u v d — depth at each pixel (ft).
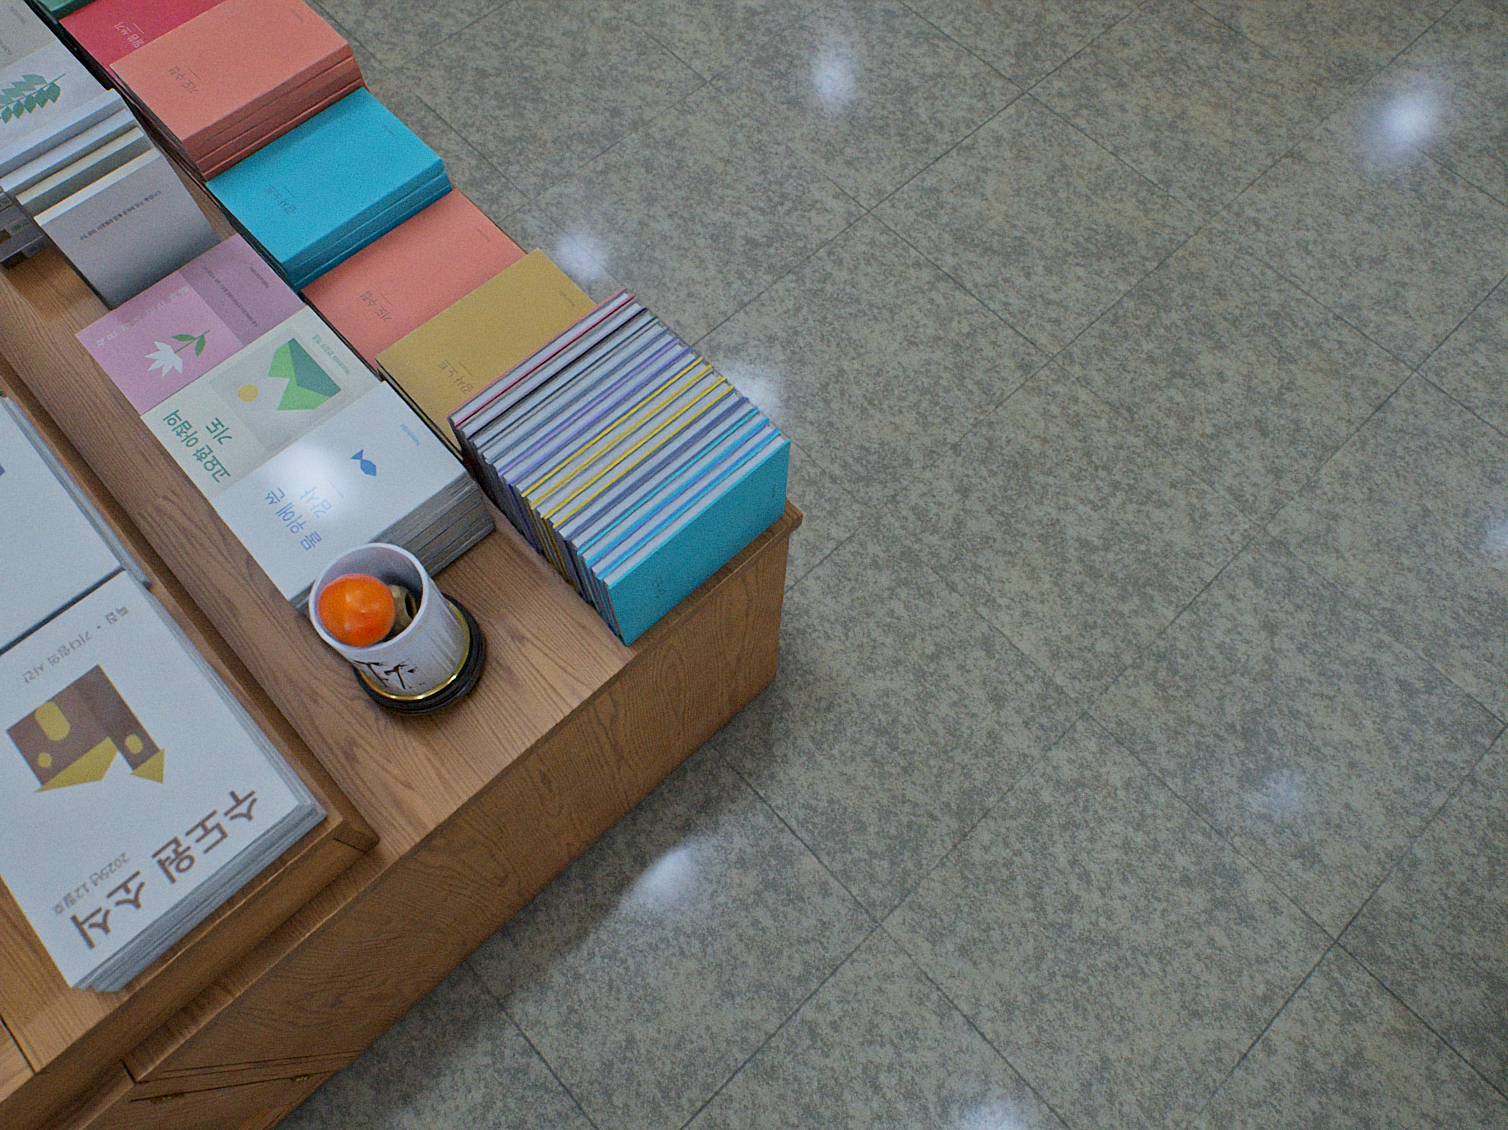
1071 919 4.772
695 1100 4.467
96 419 3.587
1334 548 5.522
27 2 4.201
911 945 4.722
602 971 4.668
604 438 3.029
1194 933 4.752
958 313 6.101
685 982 4.653
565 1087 4.483
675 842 4.893
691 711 4.421
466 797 3.088
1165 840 4.915
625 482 2.973
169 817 2.522
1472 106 6.782
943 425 5.800
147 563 2.989
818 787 5.000
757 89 6.790
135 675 2.662
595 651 3.271
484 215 3.838
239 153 3.739
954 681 5.215
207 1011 2.853
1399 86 6.847
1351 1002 4.642
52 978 2.543
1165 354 5.999
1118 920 4.772
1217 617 5.362
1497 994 4.660
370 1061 4.517
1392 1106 4.480
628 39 6.959
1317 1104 4.481
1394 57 6.951
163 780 2.557
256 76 3.678
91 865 2.476
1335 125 6.707
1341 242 6.331
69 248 3.253
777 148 6.591
